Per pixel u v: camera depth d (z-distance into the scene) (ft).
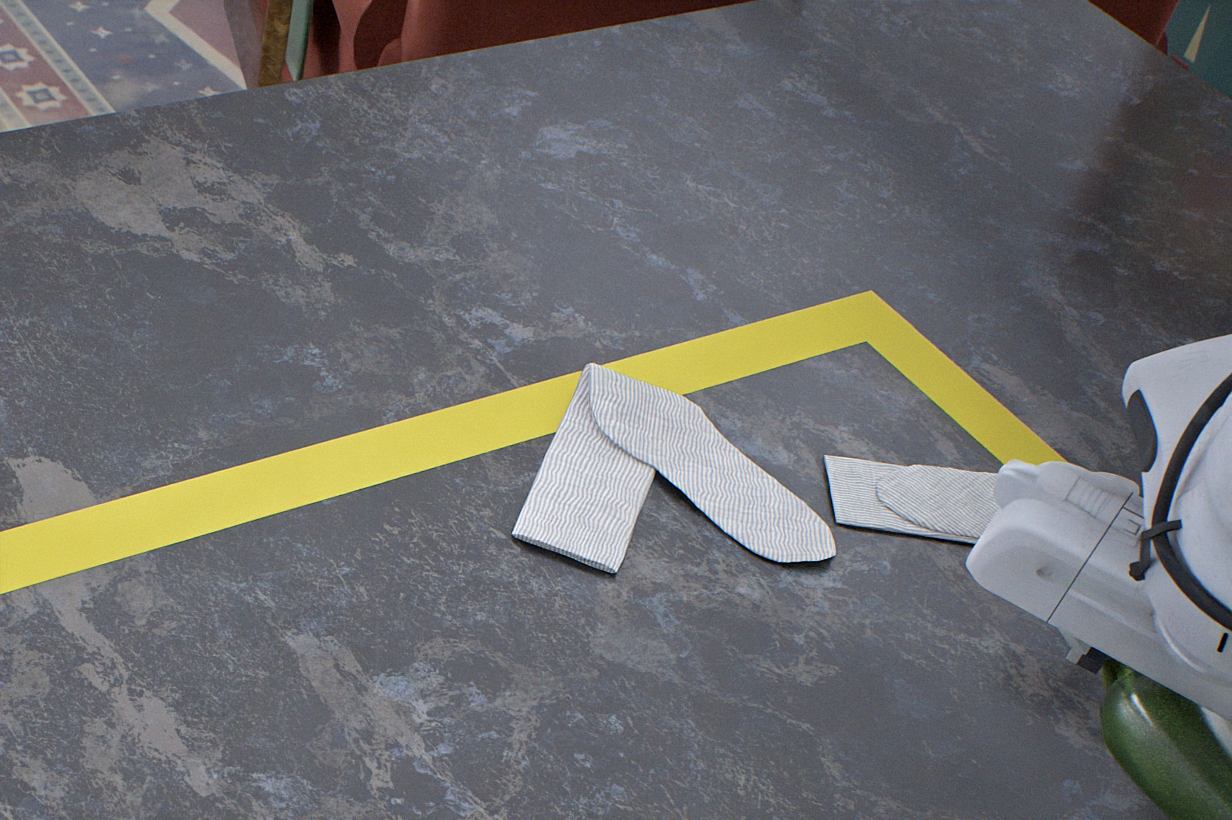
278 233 3.799
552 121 4.220
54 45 9.147
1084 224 4.248
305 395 3.481
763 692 3.144
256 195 3.875
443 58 4.332
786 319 3.848
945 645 3.280
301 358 3.549
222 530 3.217
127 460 3.299
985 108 4.529
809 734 3.096
